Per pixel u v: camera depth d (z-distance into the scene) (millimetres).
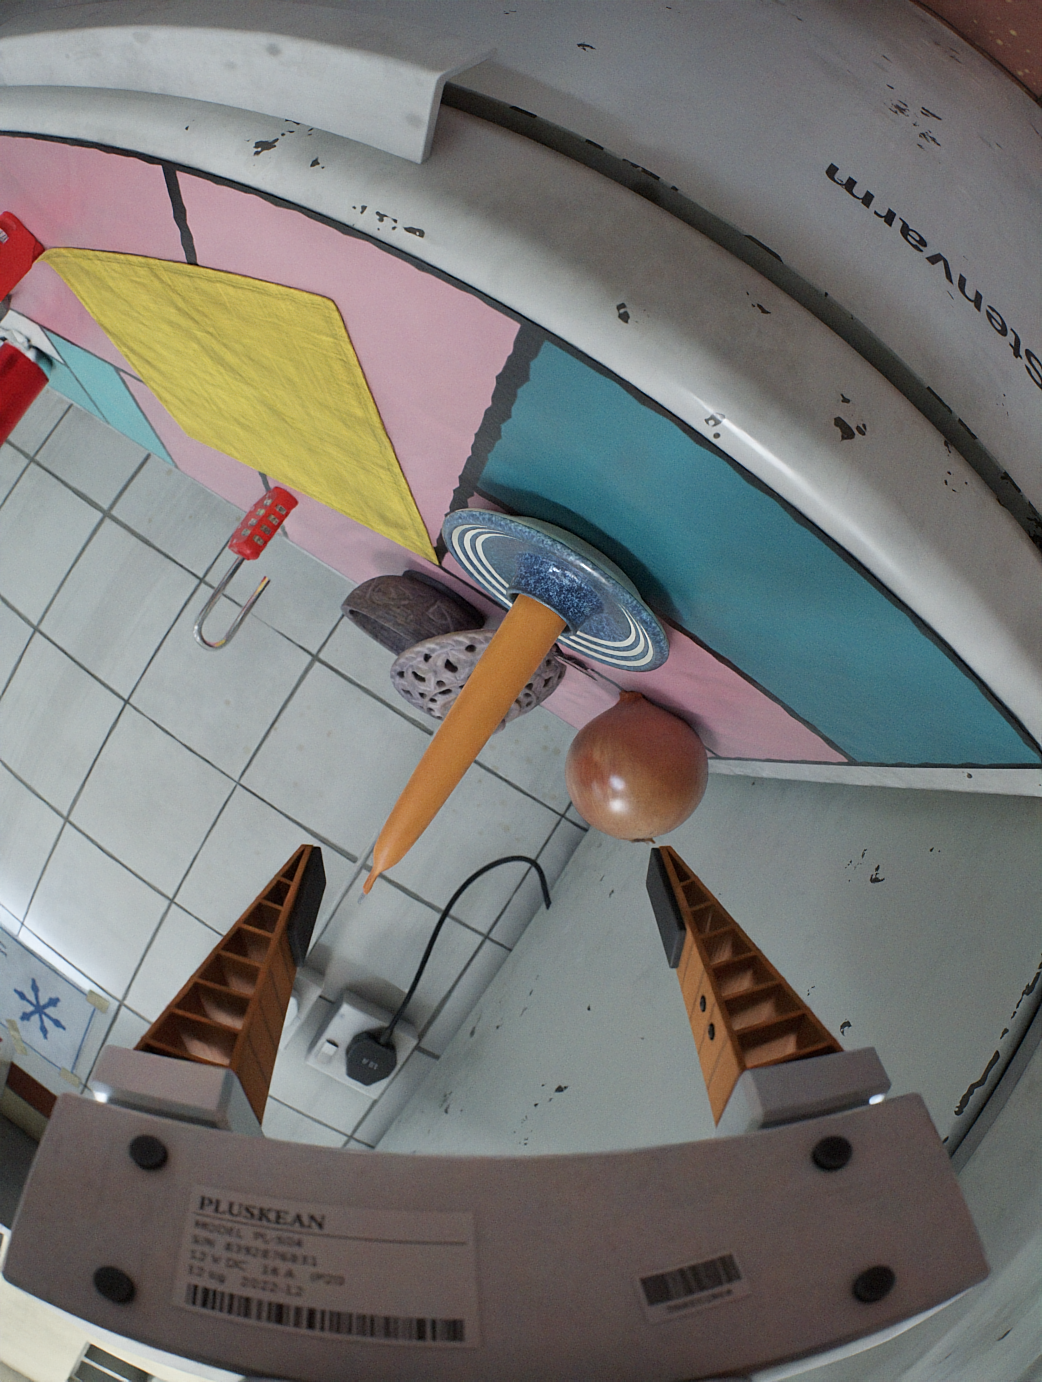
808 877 352
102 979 641
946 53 227
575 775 369
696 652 285
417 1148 565
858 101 175
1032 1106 142
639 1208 73
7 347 377
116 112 114
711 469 164
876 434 150
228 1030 110
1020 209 196
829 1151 76
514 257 136
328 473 335
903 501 150
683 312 140
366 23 94
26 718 637
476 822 731
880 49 194
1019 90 265
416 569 421
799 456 147
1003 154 206
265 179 131
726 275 144
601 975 497
